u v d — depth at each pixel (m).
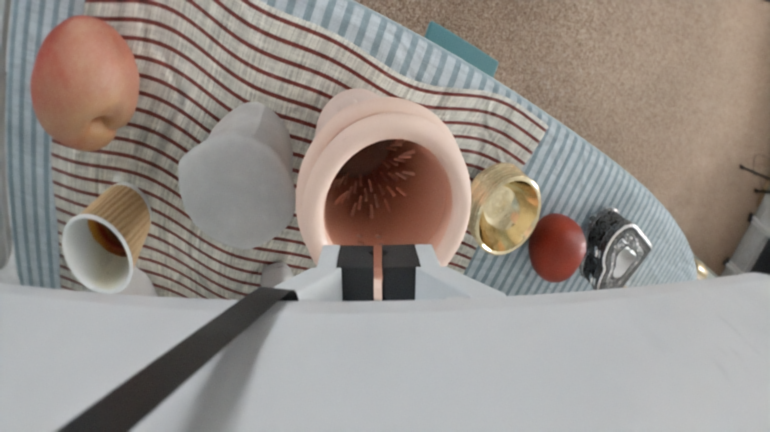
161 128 0.260
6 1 0.185
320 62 0.272
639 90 1.403
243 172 0.219
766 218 2.070
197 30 0.238
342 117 0.175
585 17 1.207
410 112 0.181
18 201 0.243
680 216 1.855
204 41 0.242
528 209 0.334
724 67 1.467
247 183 0.223
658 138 1.549
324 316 0.051
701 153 1.682
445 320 0.051
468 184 0.191
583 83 1.327
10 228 0.278
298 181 0.184
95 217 0.213
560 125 0.354
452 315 0.052
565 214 0.402
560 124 0.354
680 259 0.516
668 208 1.790
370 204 0.254
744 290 0.055
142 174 0.271
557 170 0.372
